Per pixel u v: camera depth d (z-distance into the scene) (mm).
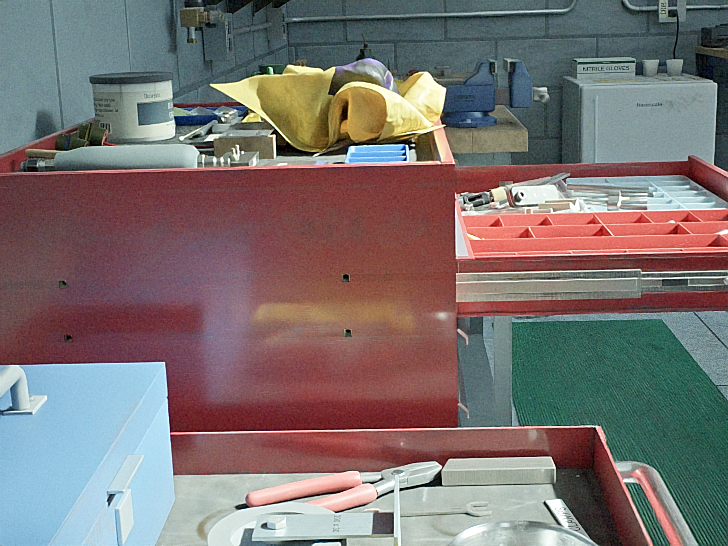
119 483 752
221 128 1408
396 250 999
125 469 775
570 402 3251
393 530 784
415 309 1012
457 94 2389
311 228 997
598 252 1138
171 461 947
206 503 953
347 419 1039
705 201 1417
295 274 1007
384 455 1003
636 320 4033
